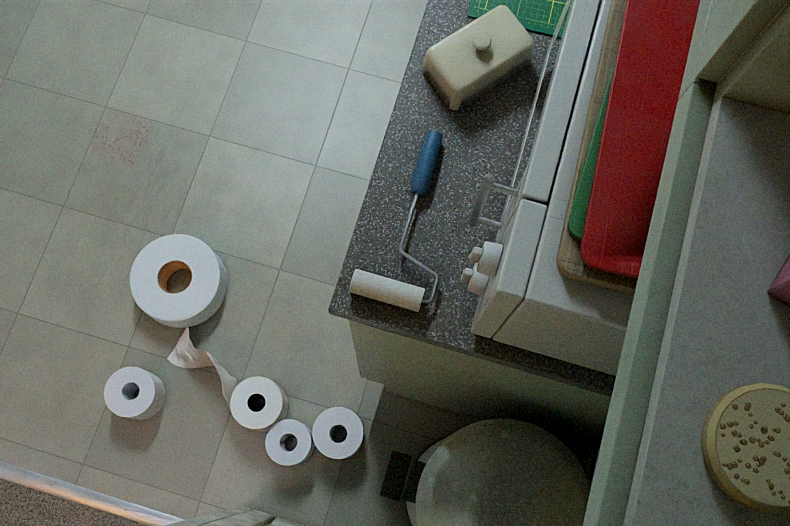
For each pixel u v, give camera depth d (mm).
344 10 2242
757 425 518
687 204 597
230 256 2057
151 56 2204
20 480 1911
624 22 863
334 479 1915
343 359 1989
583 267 811
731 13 569
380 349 1313
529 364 1076
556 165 864
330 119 2156
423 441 1938
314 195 2101
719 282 562
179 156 2128
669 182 604
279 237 2071
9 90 2177
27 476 1913
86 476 1916
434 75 1151
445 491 1305
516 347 1081
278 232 2074
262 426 1835
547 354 1052
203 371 1981
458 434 1348
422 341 1122
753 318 555
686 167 604
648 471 529
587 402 1206
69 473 1918
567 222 819
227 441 1938
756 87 576
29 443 1936
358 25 2230
